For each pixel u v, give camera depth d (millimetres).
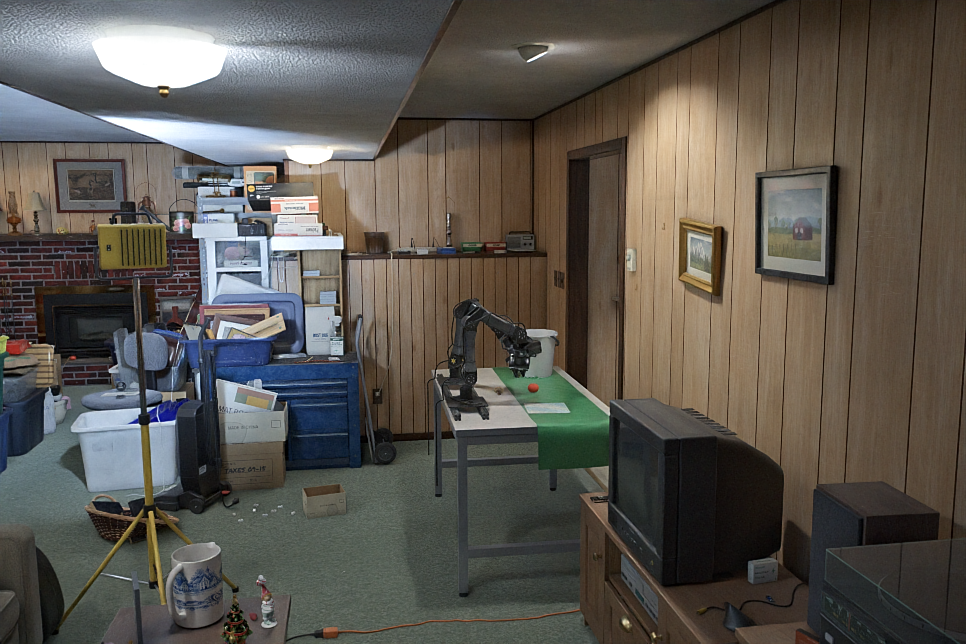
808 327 2636
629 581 2893
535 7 2848
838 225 2460
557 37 3349
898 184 2188
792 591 2463
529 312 6109
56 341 8199
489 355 6101
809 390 2640
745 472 2514
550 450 3554
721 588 2485
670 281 3756
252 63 2144
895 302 2213
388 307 5932
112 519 4142
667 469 2444
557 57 3791
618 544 2833
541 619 3421
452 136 6296
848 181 2405
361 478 5231
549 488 5023
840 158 2441
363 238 6284
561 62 3921
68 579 3820
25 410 5738
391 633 3315
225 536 4313
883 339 2267
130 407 5414
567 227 5442
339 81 2453
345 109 3137
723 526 2514
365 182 6233
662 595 2443
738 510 2524
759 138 2914
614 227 5636
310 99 2848
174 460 5130
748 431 3054
